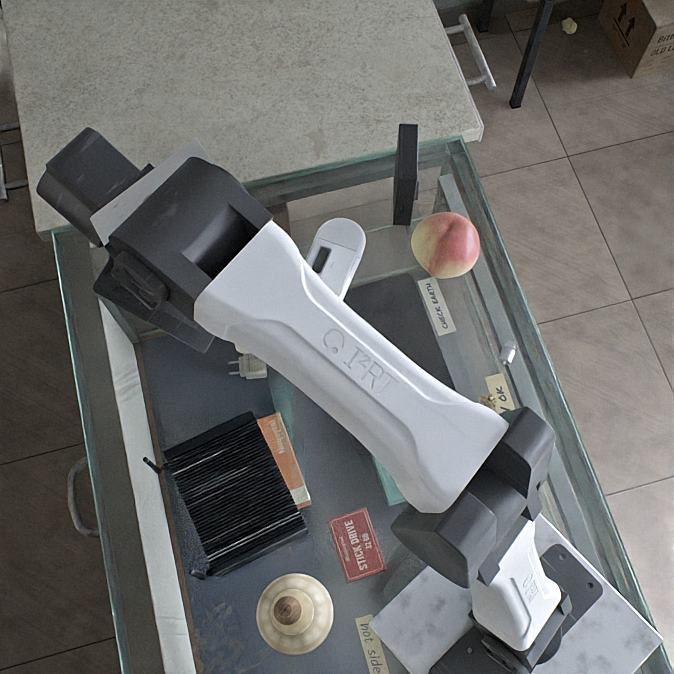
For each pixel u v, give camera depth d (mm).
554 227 2096
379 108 1084
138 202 464
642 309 2009
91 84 1098
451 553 436
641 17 2134
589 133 2205
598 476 1853
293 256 437
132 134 1068
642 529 1808
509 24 2347
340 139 1066
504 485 493
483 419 439
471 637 811
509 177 2153
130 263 429
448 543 418
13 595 1752
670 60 2244
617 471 1857
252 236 453
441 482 427
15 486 1841
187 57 1115
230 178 450
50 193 495
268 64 1111
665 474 1855
